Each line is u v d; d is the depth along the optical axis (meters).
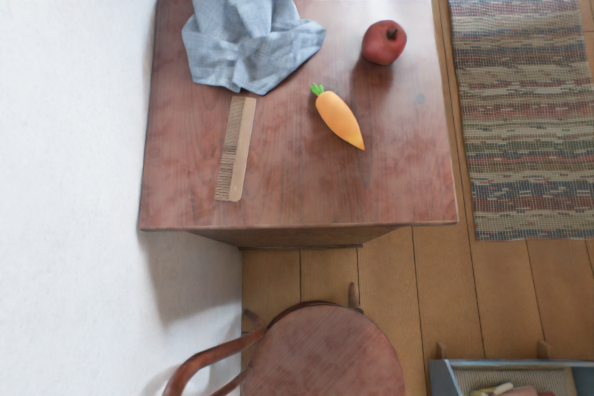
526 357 1.241
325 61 0.549
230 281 1.102
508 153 1.416
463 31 1.546
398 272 1.309
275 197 0.497
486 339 1.254
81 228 0.373
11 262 0.288
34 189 0.312
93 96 0.401
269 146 0.515
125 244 0.463
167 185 0.501
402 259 1.321
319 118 0.526
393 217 0.490
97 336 0.399
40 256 0.317
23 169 0.301
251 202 0.495
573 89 1.481
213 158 0.511
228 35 0.550
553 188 1.381
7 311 0.284
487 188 1.378
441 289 1.295
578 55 1.515
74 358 0.361
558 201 1.369
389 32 0.496
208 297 0.849
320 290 1.294
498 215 1.354
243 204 0.494
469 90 1.477
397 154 0.513
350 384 0.805
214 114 0.527
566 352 1.246
